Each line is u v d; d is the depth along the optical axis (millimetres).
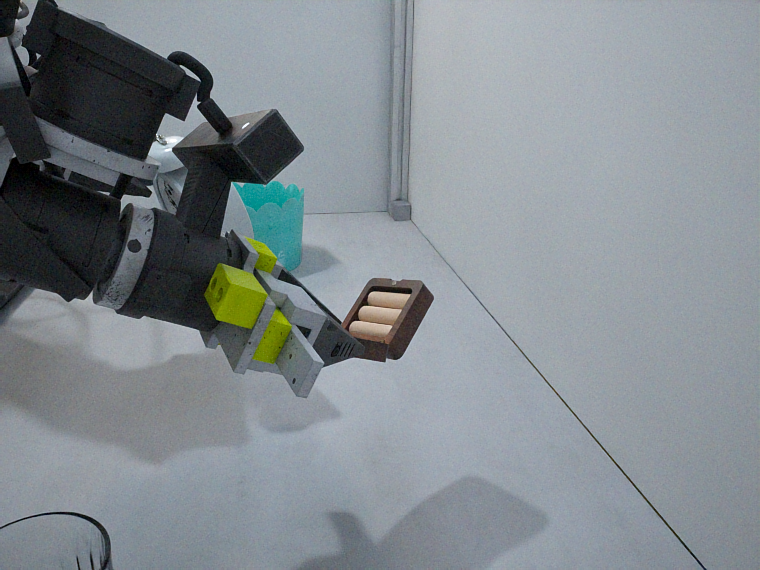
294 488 496
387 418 593
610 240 523
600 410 556
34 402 608
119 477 505
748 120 365
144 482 500
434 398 628
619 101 498
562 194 605
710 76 394
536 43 644
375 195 1326
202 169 317
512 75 712
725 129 384
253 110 1207
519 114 698
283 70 1190
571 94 576
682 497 446
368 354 400
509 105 725
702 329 415
